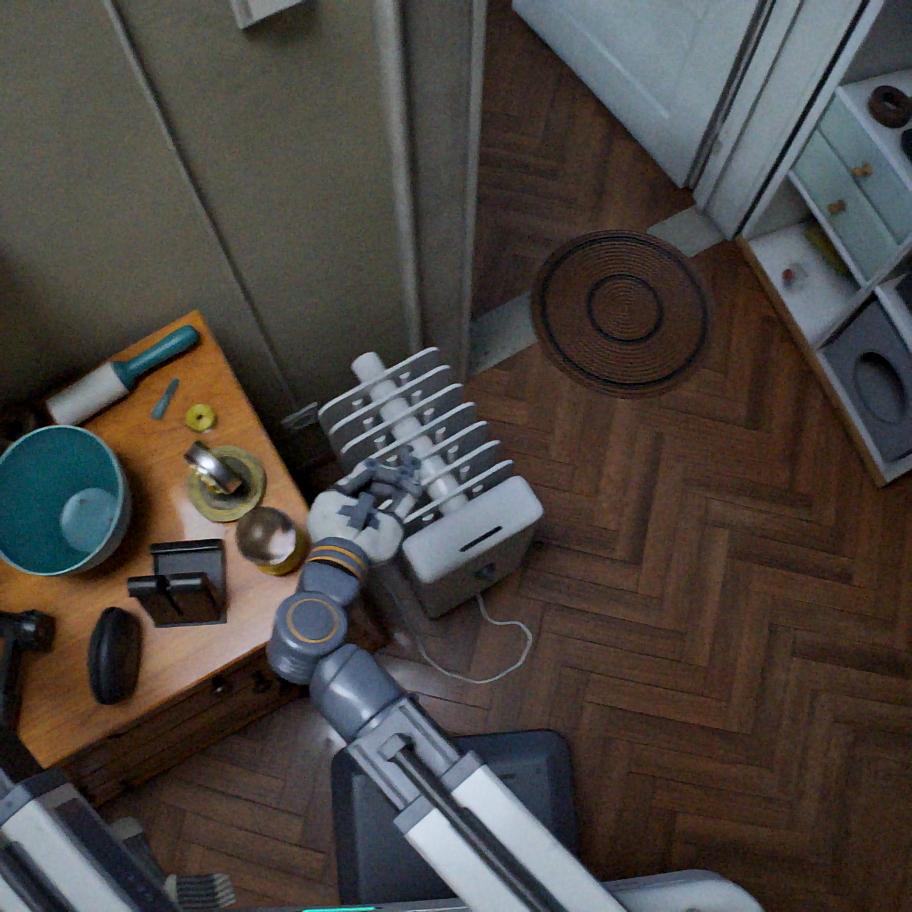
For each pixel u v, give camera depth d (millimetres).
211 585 929
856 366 1860
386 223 1234
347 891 1485
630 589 1884
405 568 1668
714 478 1964
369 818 1489
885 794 1721
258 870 1691
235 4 717
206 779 1753
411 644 1849
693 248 2157
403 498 828
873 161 1481
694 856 1693
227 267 1094
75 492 1021
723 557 1904
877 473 1886
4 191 762
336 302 1363
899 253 1516
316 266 1233
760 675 1817
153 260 1003
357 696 648
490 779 606
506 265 2145
